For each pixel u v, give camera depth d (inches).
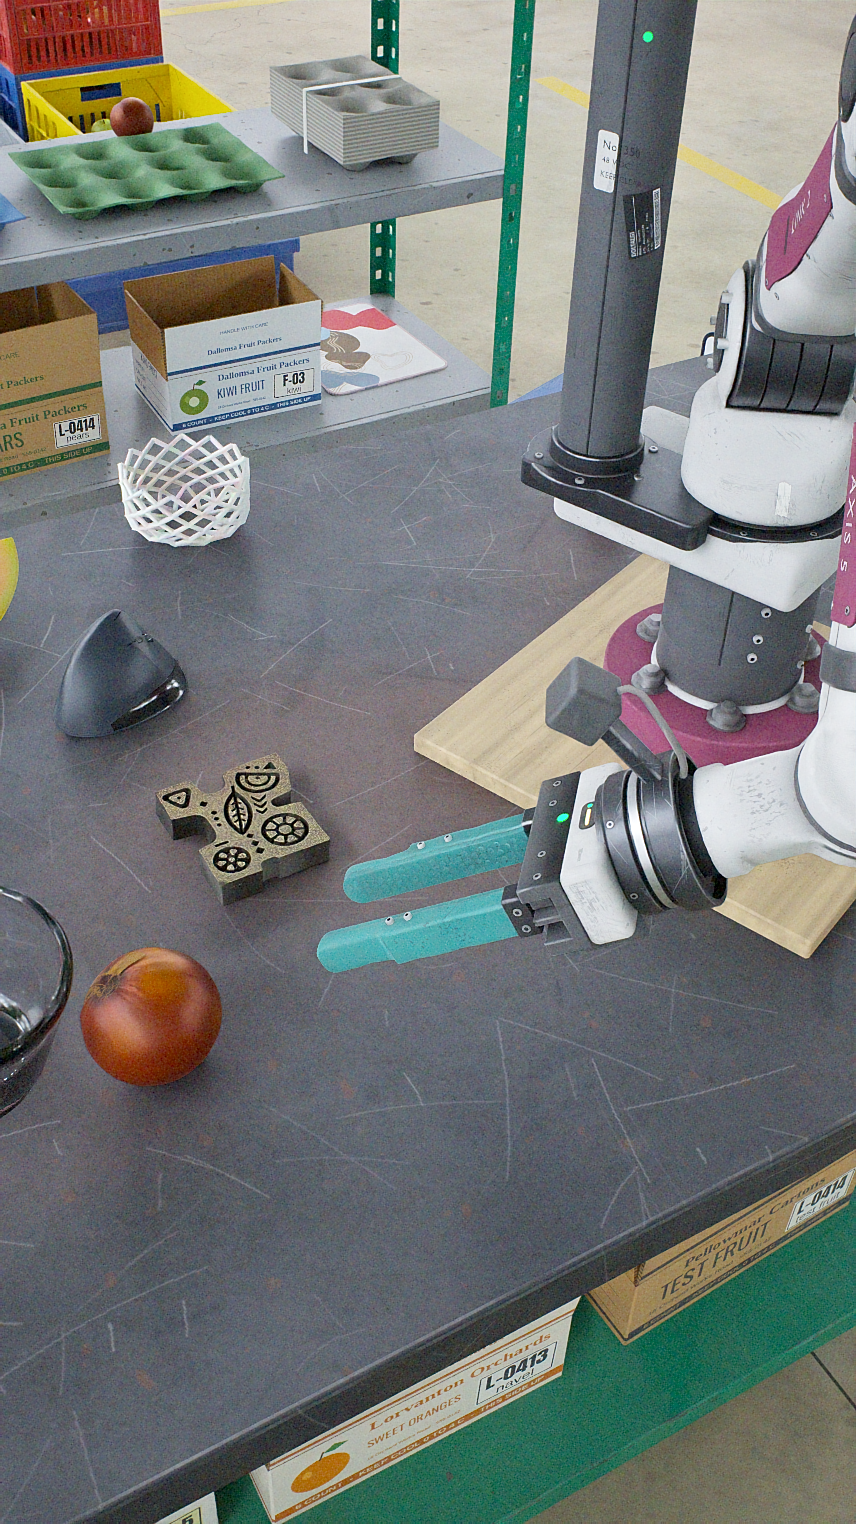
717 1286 59.70
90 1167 31.93
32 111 141.75
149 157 102.34
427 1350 29.42
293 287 112.77
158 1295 29.79
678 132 33.06
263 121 111.79
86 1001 32.49
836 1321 58.83
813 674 41.52
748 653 38.95
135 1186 31.62
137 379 113.57
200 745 42.27
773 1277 60.15
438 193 103.74
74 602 47.20
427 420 114.84
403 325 124.43
